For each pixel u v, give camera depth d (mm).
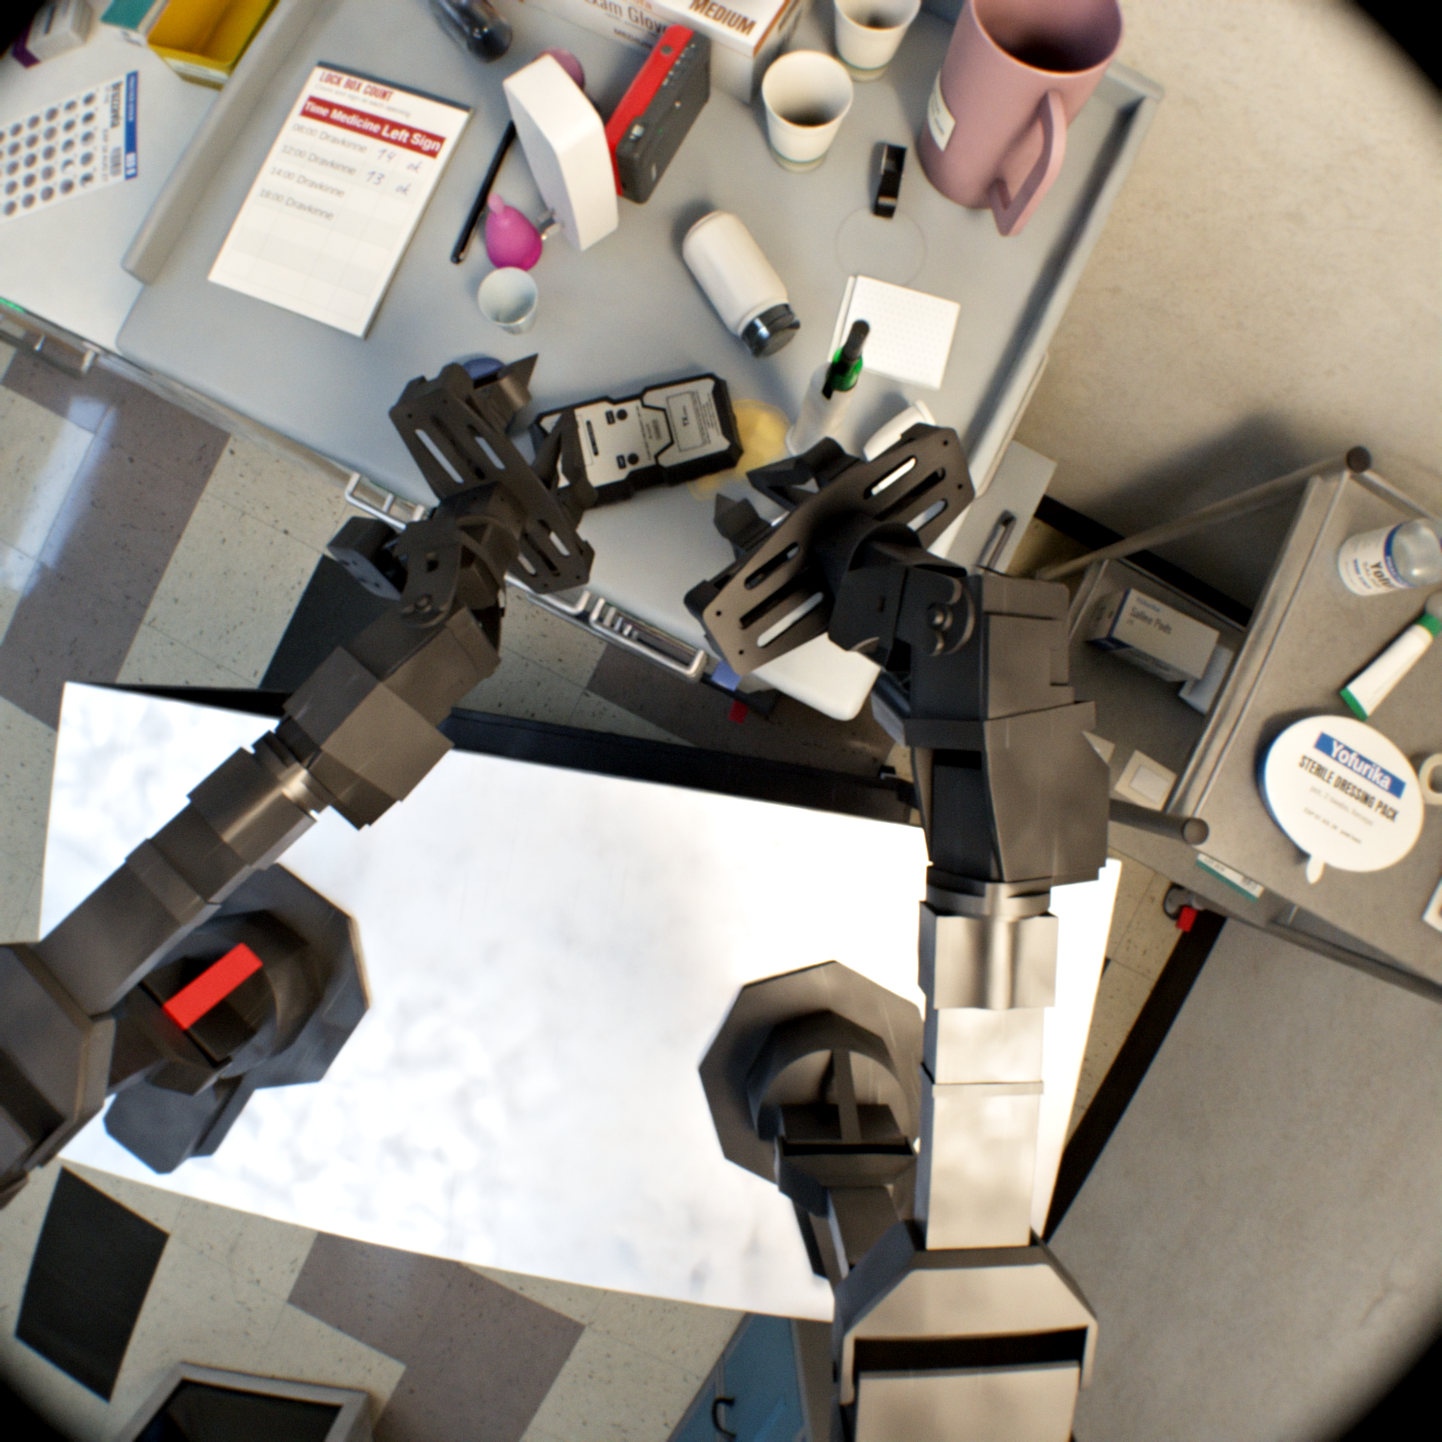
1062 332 1070
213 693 948
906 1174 564
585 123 492
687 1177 742
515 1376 1708
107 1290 1716
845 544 371
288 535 1691
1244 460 1119
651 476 618
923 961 314
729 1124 732
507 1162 743
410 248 645
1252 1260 1124
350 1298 1709
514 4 641
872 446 606
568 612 794
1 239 843
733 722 1686
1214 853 813
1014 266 640
